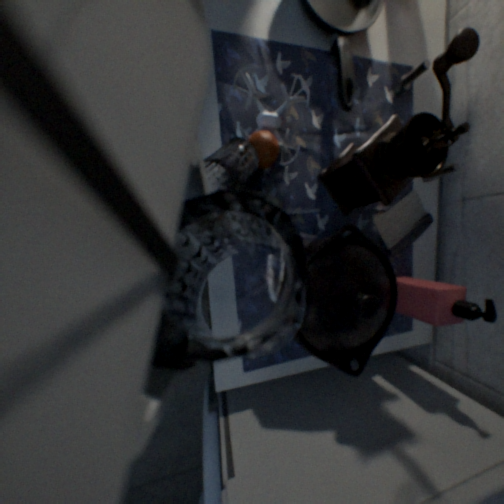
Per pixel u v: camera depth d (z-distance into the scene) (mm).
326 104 410
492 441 346
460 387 497
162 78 51
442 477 298
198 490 1358
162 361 76
